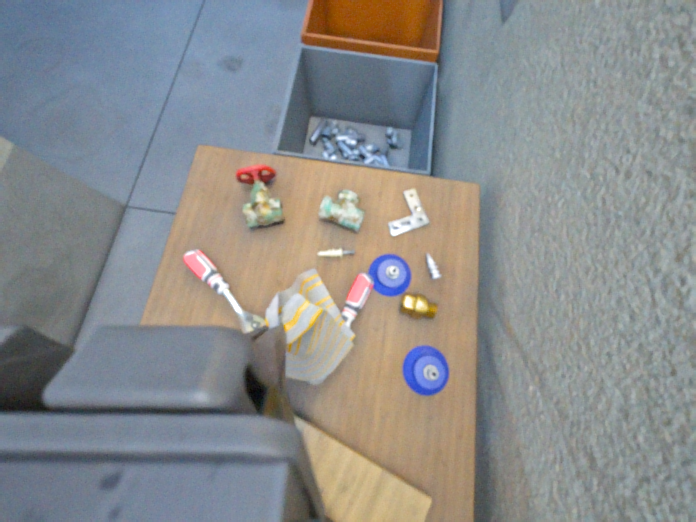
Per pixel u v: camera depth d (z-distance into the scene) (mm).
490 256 402
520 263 330
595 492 203
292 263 383
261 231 393
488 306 388
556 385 252
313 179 416
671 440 163
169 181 1307
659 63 201
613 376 202
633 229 203
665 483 163
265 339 107
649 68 208
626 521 180
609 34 249
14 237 867
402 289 373
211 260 381
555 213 284
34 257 930
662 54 200
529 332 297
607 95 242
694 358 158
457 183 421
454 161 622
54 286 1007
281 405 99
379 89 864
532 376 283
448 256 391
